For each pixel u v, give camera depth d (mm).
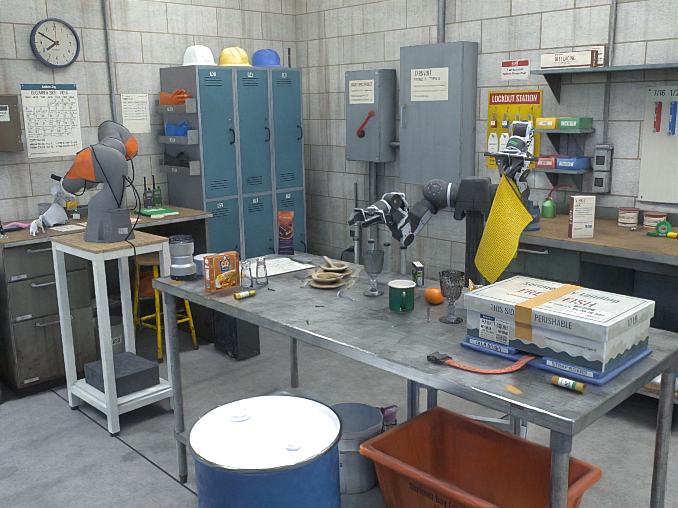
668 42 3420
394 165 4867
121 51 4417
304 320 2099
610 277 3511
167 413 3464
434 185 2683
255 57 4875
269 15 5196
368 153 4798
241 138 4626
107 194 3201
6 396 3706
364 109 4759
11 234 3646
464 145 4261
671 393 1911
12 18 3934
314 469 1652
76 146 4293
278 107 4811
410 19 4560
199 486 1710
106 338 3121
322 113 5321
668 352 1780
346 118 4900
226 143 4547
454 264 4619
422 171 4477
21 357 3597
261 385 3790
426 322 2059
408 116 4489
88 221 3238
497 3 4074
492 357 1767
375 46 4819
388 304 2251
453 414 2351
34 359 3647
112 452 3081
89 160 3154
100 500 2705
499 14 4076
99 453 3074
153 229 4735
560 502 1503
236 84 4537
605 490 2711
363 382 3806
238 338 4130
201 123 4393
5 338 3662
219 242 4618
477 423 2282
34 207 4168
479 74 4241
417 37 4541
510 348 1757
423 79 4352
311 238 5655
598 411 1488
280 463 1623
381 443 2193
